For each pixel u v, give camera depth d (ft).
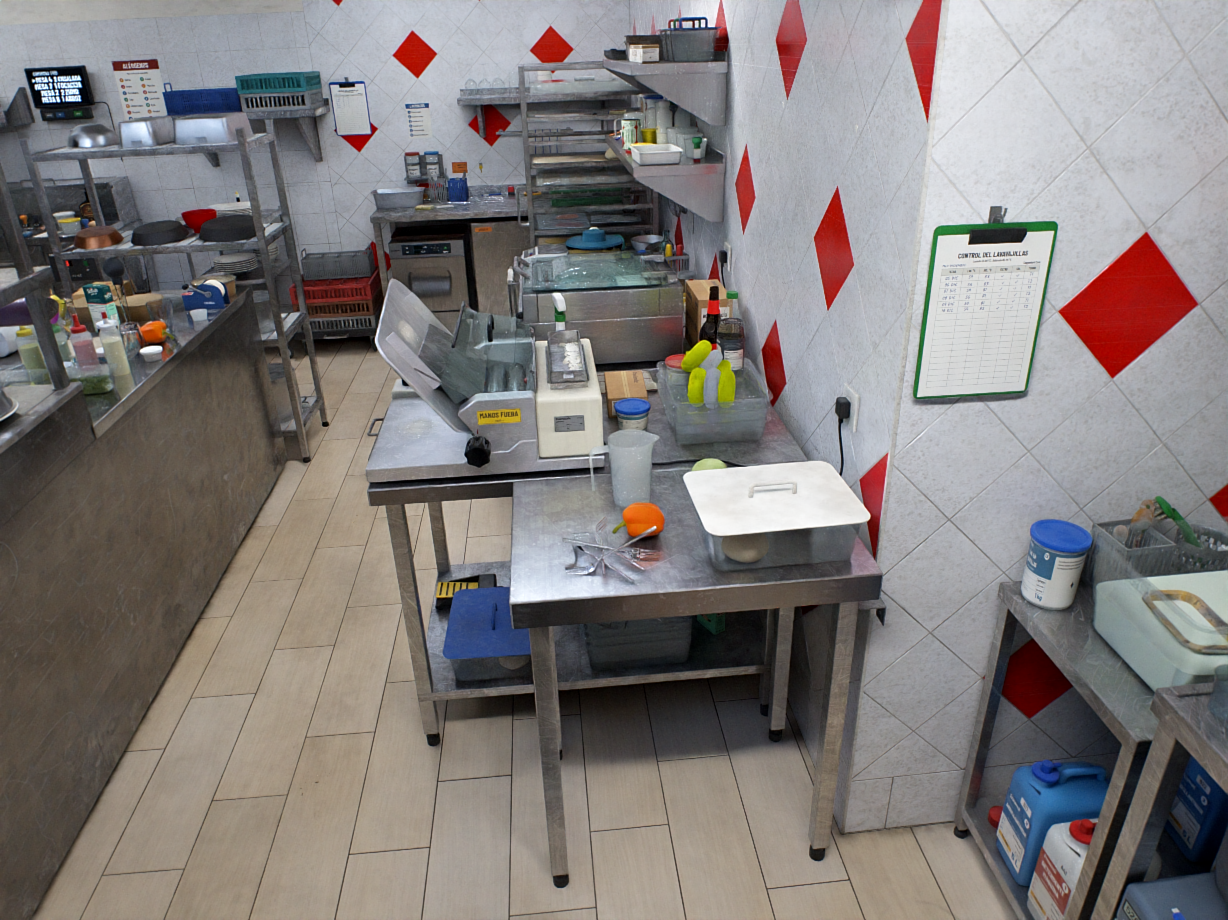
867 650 6.093
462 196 17.886
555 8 17.302
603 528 5.889
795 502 5.550
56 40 16.665
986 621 6.090
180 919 6.365
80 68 16.703
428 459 6.672
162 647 8.705
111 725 7.611
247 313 11.886
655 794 7.350
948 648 6.169
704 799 7.286
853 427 5.971
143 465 8.567
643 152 9.435
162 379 9.118
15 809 6.187
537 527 6.015
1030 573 5.596
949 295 4.923
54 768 6.707
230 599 10.134
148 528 8.584
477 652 7.591
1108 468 5.619
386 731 8.112
